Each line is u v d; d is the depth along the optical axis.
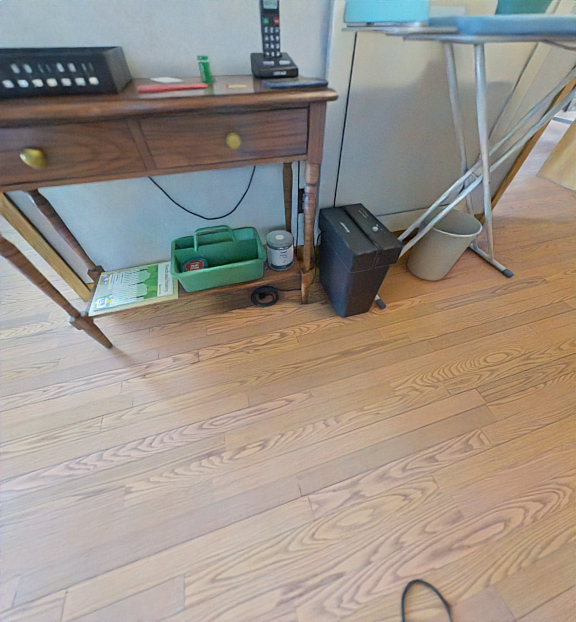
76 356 0.961
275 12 0.613
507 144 1.217
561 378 0.906
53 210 0.812
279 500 0.671
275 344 1.000
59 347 0.988
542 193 1.912
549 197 1.868
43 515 0.649
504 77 0.966
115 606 0.548
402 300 1.162
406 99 0.921
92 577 0.576
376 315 1.101
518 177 2.115
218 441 0.766
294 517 0.648
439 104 0.968
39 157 0.490
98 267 1.007
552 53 0.971
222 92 0.526
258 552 0.604
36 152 0.486
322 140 0.641
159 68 0.695
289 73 0.651
